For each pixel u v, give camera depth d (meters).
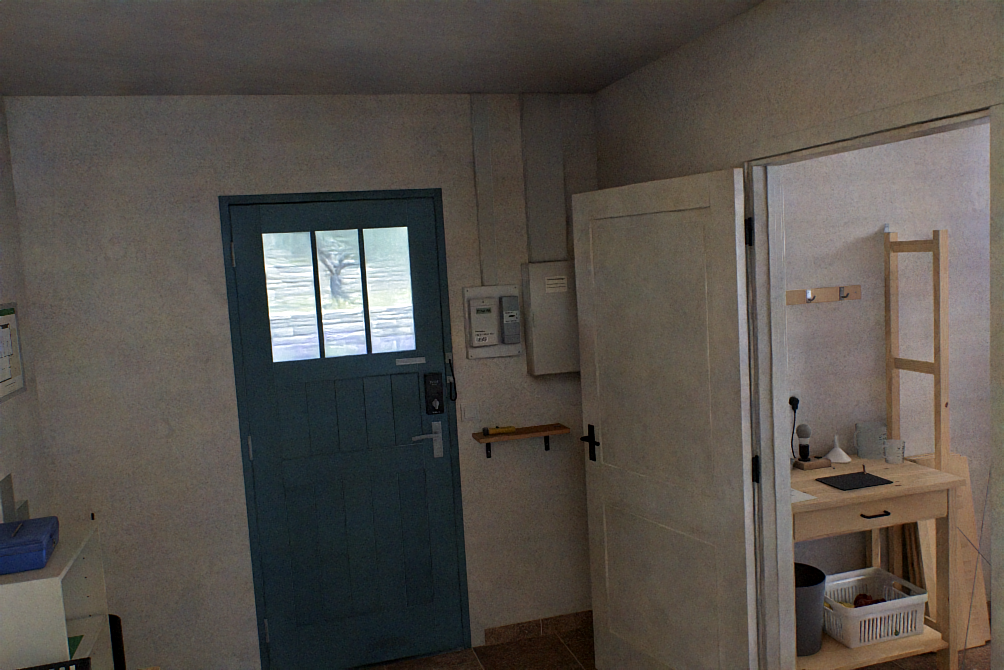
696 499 2.868
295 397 3.513
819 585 3.087
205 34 2.467
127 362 3.308
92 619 2.638
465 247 3.650
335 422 3.567
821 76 2.246
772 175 2.605
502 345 3.685
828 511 2.948
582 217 3.287
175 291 3.337
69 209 3.209
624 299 3.117
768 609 2.738
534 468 3.820
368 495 3.631
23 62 2.659
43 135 3.164
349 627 3.641
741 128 2.638
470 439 3.725
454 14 2.413
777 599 2.743
